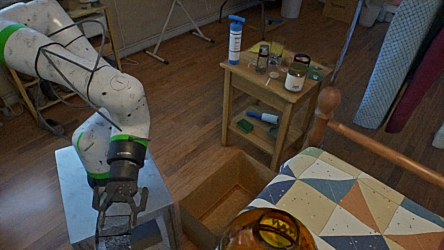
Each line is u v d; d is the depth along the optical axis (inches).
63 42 34.81
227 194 65.19
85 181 40.34
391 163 73.56
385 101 38.53
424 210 34.72
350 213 35.12
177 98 91.07
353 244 32.12
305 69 49.17
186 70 103.57
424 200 65.17
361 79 103.52
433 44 30.80
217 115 85.54
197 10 125.42
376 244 32.14
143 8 104.56
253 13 147.08
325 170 40.01
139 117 29.43
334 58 114.46
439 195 66.28
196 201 55.64
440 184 34.87
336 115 87.47
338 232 33.20
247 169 61.49
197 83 97.64
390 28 32.74
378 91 37.73
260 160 73.04
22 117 82.21
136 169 29.37
